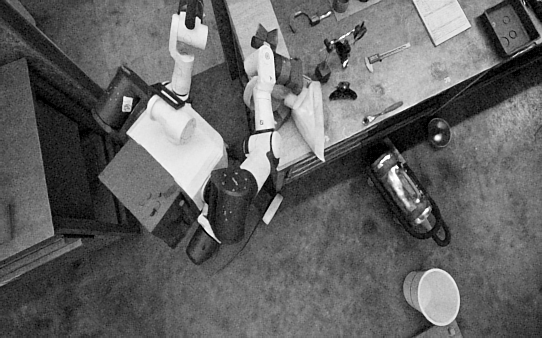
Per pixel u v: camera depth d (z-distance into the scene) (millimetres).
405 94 1316
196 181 753
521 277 2031
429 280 2007
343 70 1336
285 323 1961
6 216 1177
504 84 2313
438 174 2168
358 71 1336
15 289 1824
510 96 2293
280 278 2016
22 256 1247
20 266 1355
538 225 2102
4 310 1963
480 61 1351
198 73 2308
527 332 1963
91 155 1966
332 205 2117
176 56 961
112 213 1895
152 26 2386
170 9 2418
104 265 2023
